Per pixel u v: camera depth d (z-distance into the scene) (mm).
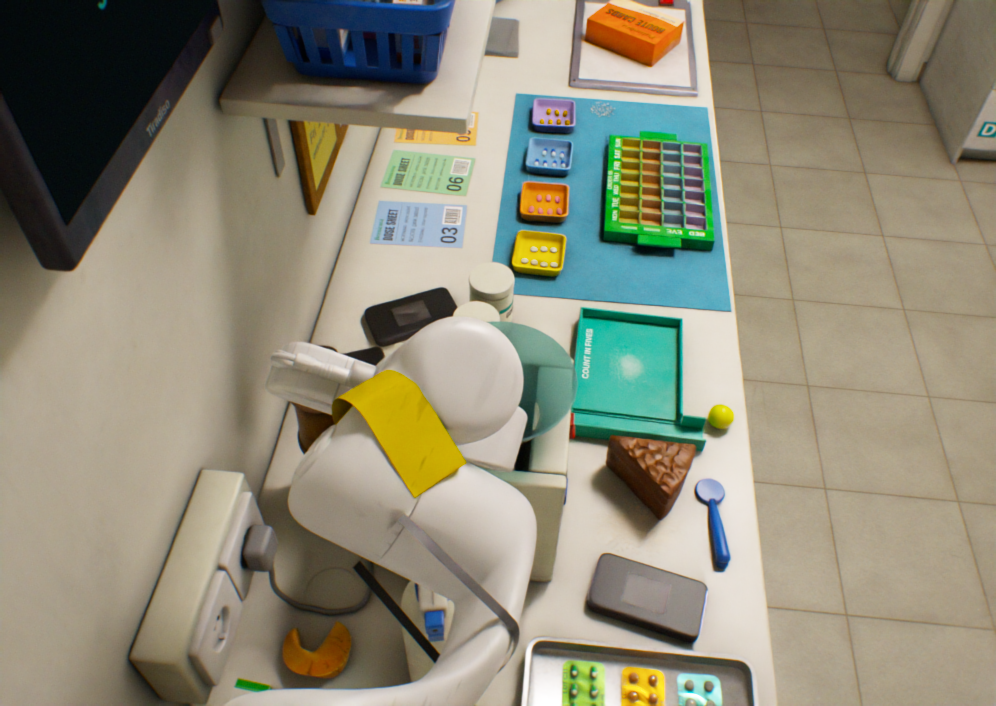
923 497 2141
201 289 837
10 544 565
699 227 1408
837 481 2163
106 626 707
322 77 851
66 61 498
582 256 1360
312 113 824
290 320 1136
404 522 450
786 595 1958
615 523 1053
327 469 455
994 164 3056
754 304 2560
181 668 754
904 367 2418
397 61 865
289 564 1004
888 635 1905
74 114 511
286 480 1078
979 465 2209
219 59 830
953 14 3135
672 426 1147
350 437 462
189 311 813
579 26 1809
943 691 1828
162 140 727
